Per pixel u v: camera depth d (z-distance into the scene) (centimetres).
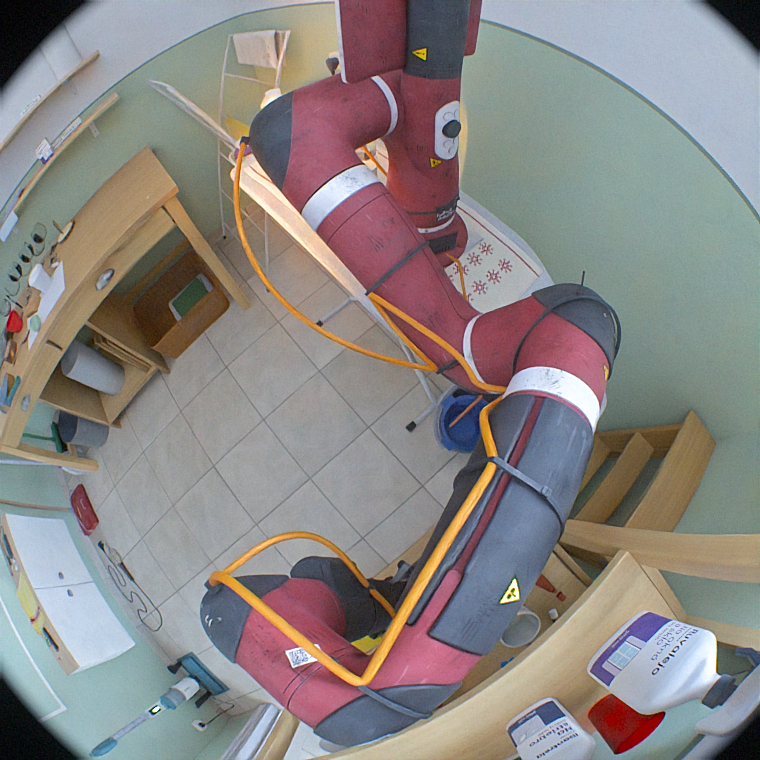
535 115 47.7
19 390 61.8
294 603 23.2
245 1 45.2
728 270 34.6
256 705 105.5
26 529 57.7
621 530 33.1
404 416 149.0
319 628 20.7
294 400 150.5
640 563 27.8
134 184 80.8
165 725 52.1
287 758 64.6
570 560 61.6
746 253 28.1
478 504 20.7
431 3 17.4
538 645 26.4
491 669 53.1
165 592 122.8
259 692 109.1
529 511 19.5
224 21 53.6
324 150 33.4
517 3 22.9
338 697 13.9
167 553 129.2
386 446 145.9
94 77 30.1
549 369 25.9
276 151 33.0
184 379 152.8
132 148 84.0
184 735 54.7
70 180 65.1
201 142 112.9
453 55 26.4
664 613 25.5
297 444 145.5
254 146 33.9
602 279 67.3
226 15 50.3
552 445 21.7
